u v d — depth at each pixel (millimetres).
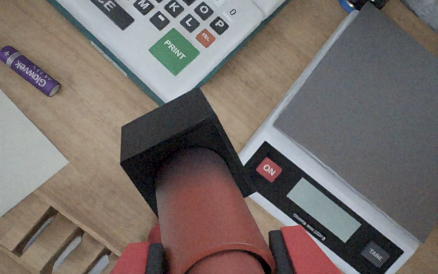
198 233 58
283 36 376
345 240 329
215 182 71
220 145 85
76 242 279
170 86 304
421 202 329
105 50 321
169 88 303
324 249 331
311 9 388
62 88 326
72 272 284
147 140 87
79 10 301
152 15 311
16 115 313
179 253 57
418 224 324
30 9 333
